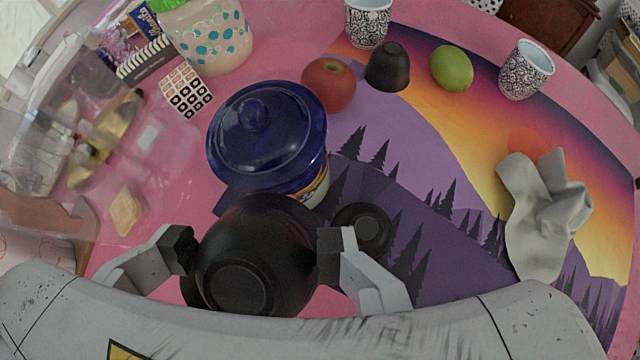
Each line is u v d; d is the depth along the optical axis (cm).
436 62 25.6
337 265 7.7
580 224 16.7
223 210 26.4
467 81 24.5
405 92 29.4
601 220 19.1
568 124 25.2
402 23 35.0
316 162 16.3
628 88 46.6
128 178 29.9
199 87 29.2
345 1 25.5
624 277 14.1
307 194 19.8
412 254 22.6
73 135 33.3
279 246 7.9
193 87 28.4
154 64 36.7
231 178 14.7
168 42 35.4
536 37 77.7
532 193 22.1
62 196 31.1
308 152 14.8
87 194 30.2
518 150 24.9
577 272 17.8
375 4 28.8
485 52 31.5
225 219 8.7
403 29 34.2
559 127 25.2
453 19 34.5
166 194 28.1
